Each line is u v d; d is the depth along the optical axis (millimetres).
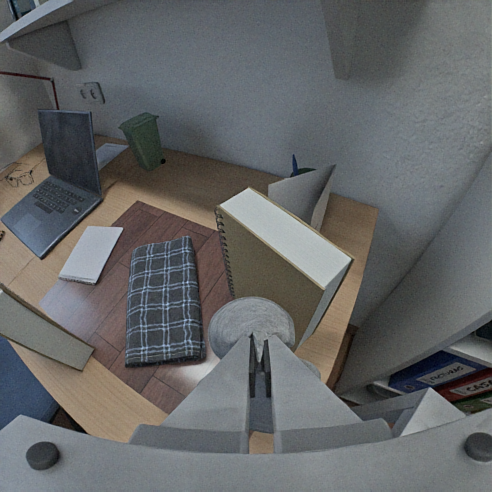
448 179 444
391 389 595
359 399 860
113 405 326
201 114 634
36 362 358
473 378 383
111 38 546
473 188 398
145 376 358
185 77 565
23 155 872
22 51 472
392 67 356
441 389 478
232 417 61
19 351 368
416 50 314
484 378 359
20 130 824
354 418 56
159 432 51
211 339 185
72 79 734
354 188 587
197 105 617
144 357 348
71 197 620
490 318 256
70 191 640
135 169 709
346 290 446
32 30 440
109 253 506
